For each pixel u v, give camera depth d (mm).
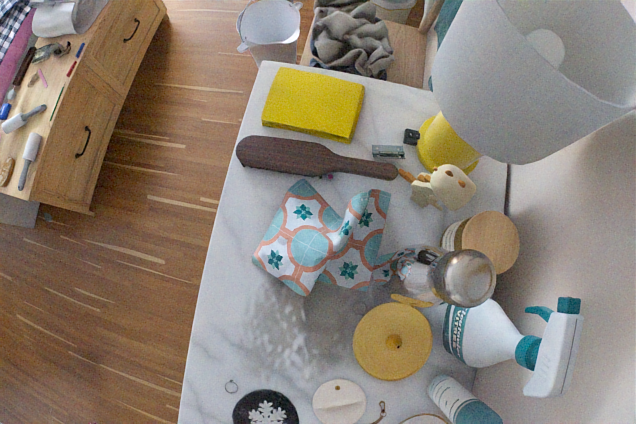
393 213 471
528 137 235
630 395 172
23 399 1198
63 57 979
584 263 280
